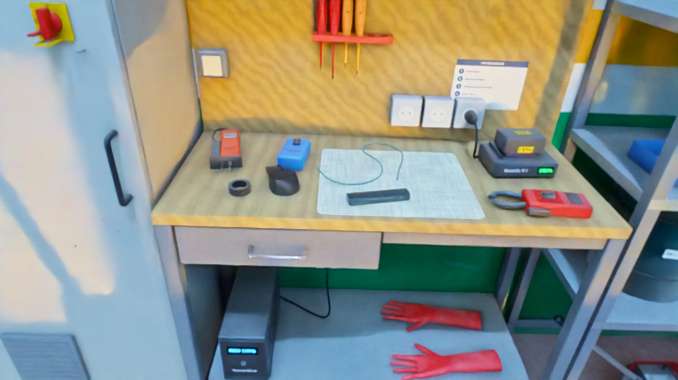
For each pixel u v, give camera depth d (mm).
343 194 1093
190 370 1271
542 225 1013
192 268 1348
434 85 1316
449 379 1411
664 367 1637
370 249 1052
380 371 1427
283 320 1593
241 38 1246
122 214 1040
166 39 1083
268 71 1294
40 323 1226
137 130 946
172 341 1264
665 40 1267
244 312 1357
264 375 1355
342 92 1326
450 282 1741
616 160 1183
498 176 1186
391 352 1492
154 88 1020
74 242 1082
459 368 1421
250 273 1507
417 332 1570
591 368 1752
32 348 1258
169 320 1221
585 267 1417
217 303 1668
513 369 1453
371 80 1308
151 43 996
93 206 1028
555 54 1269
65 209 1032
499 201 1051
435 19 1220
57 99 895
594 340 1259
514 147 1173
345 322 1597
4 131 931
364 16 1182
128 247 1090
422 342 1533
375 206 1052
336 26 1193
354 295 1714
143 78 960
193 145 1319
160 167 1071
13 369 1327
